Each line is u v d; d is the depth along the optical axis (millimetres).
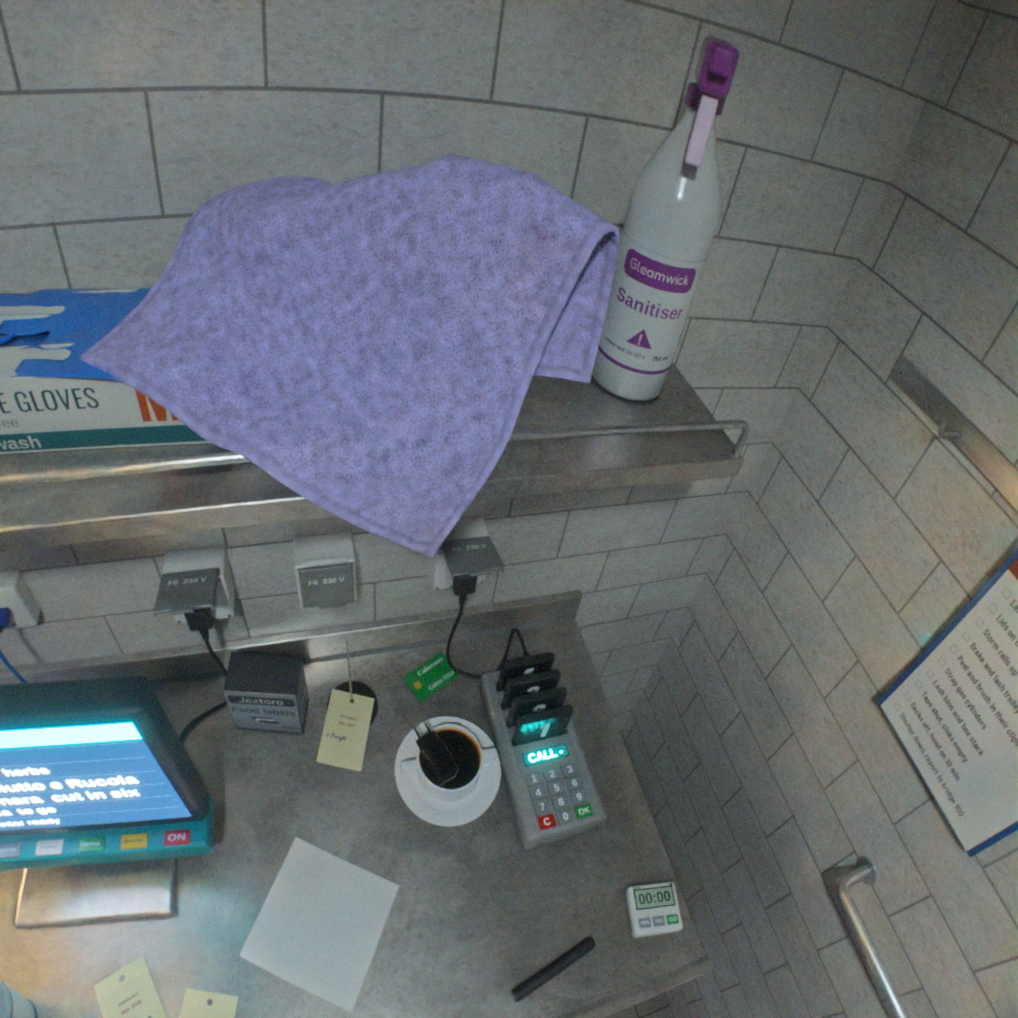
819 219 723
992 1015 628
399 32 467
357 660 1012
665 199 482
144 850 659
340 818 834
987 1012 635
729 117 600
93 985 623
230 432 419
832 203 711
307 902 748
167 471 442
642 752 1546
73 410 416
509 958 748
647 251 514
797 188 683
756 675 1092
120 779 583
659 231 499
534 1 478
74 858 635
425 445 452
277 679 842
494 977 729
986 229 597
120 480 427
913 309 710
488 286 417
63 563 722
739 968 1168
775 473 1005
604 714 1024
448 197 392
